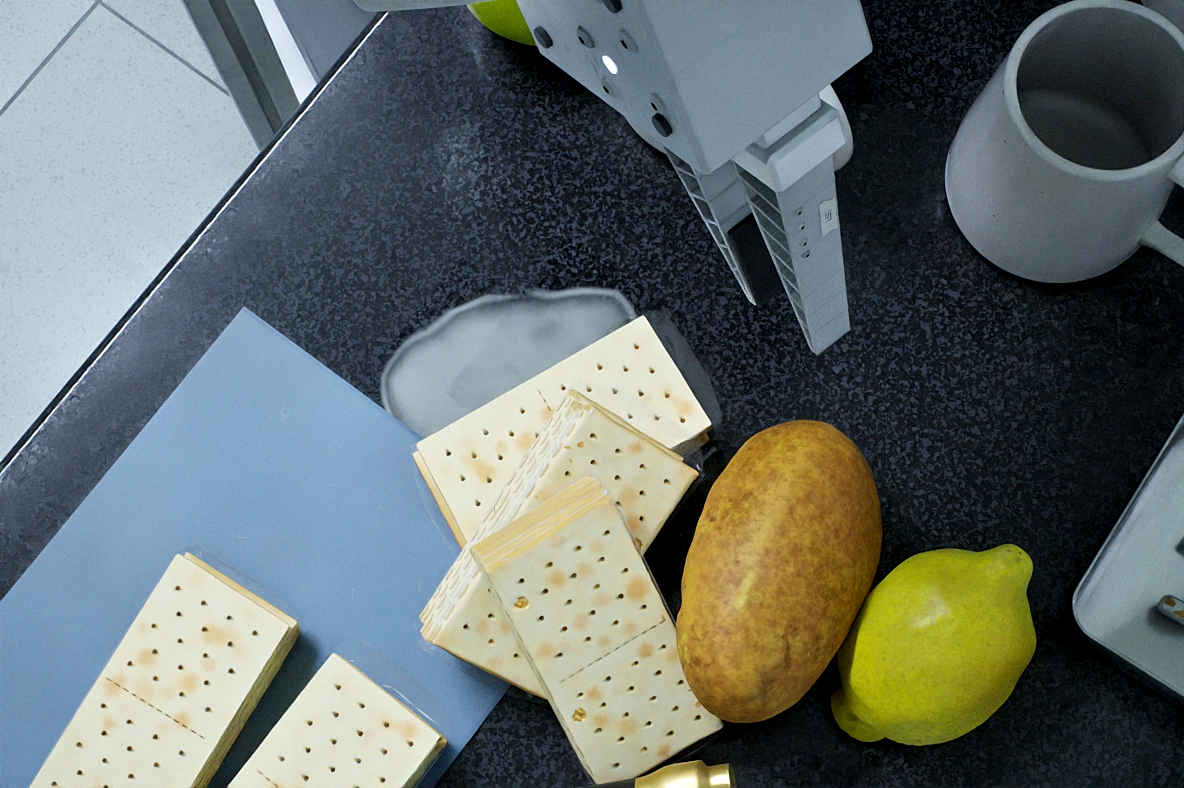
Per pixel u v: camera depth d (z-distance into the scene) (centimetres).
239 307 76.5
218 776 71.7
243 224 77.4
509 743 71.9
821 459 68.0
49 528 74.4
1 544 74.3
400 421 74.9
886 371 75.1
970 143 71.9
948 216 76.7
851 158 77.4
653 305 76.1
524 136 78.0
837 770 71.3
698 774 66.4
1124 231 70.9
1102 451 74.1
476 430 72.0
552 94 78.5
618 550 66.2
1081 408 74.6
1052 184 67.7
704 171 44.2
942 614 65.9
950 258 76.2
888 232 76.6
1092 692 71.8
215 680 69.8
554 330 75.9
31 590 73.6
